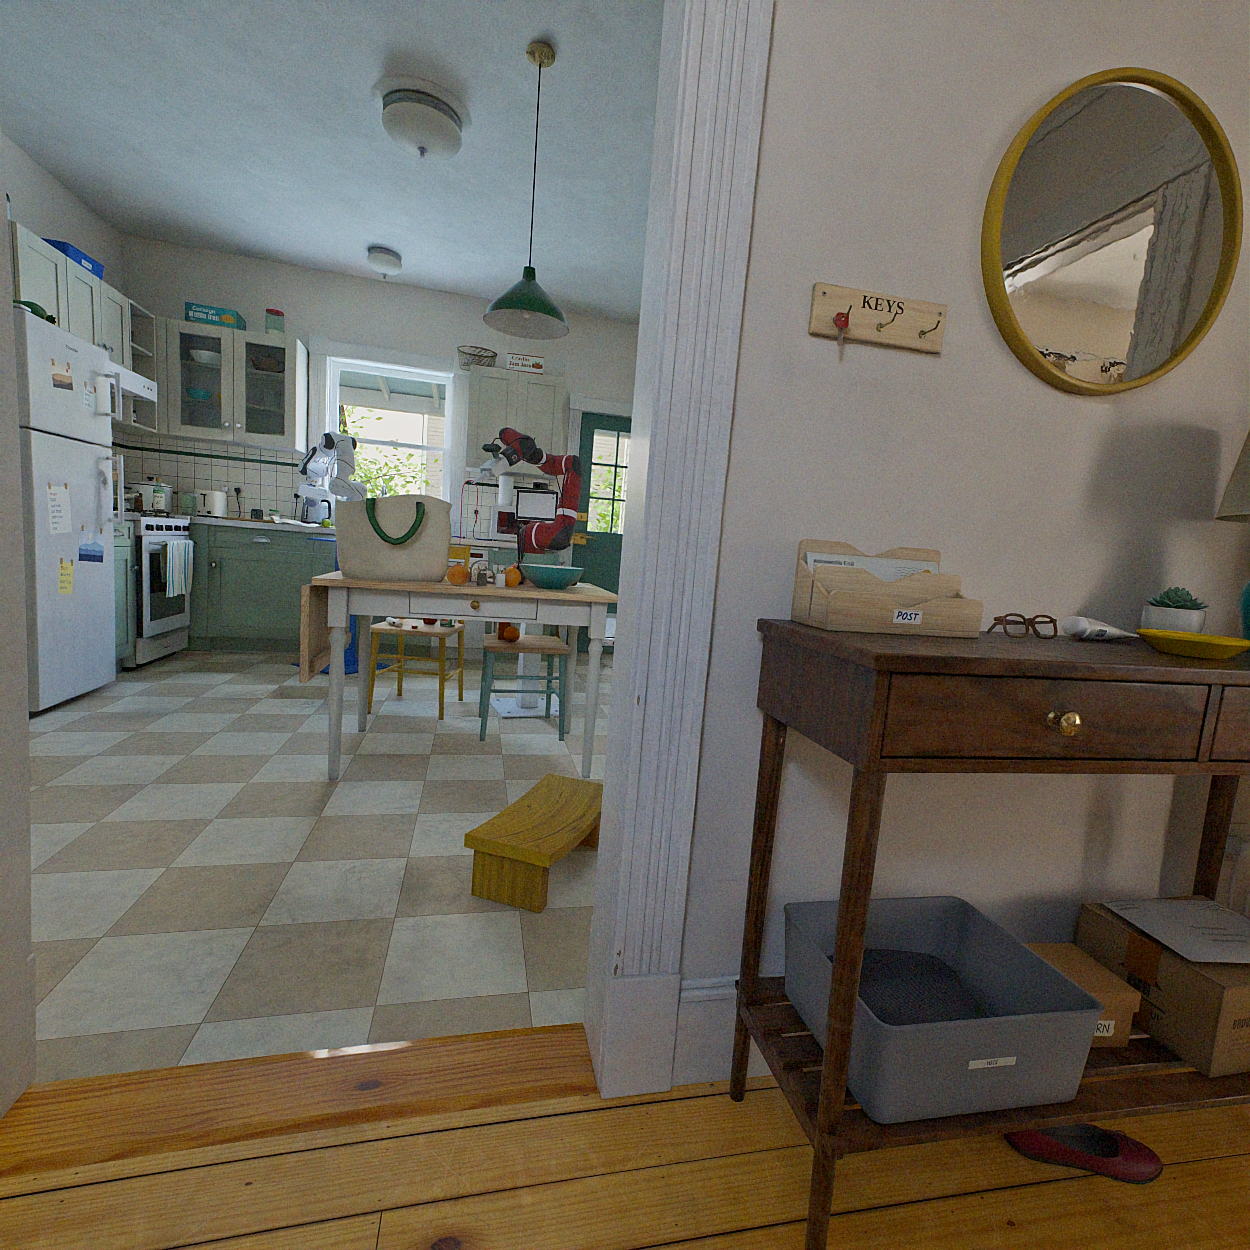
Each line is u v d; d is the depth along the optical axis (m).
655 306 1.009
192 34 2.587
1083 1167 1.058
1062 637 1.140
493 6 2.309
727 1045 1.158
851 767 1.160
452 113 2.830
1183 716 0.872
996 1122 0.892
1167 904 1.199
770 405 1.036
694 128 0.935
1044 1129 1.114
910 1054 0.852
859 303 1.032
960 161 1.053
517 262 4.344
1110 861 1.322
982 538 1.157
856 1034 0.895
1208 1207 1.025
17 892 0.999
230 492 4.817
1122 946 1.133
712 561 1.026
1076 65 1.076
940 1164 1.045
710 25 0.926
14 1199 0.899
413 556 2.400
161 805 2.078
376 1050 1.167
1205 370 1.213
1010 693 0.806
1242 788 1.374
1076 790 1.280
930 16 1.011
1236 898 1.412
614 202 3.500
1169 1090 0.980
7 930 0.984
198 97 2.961
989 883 1.263
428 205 3.702
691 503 1.012
